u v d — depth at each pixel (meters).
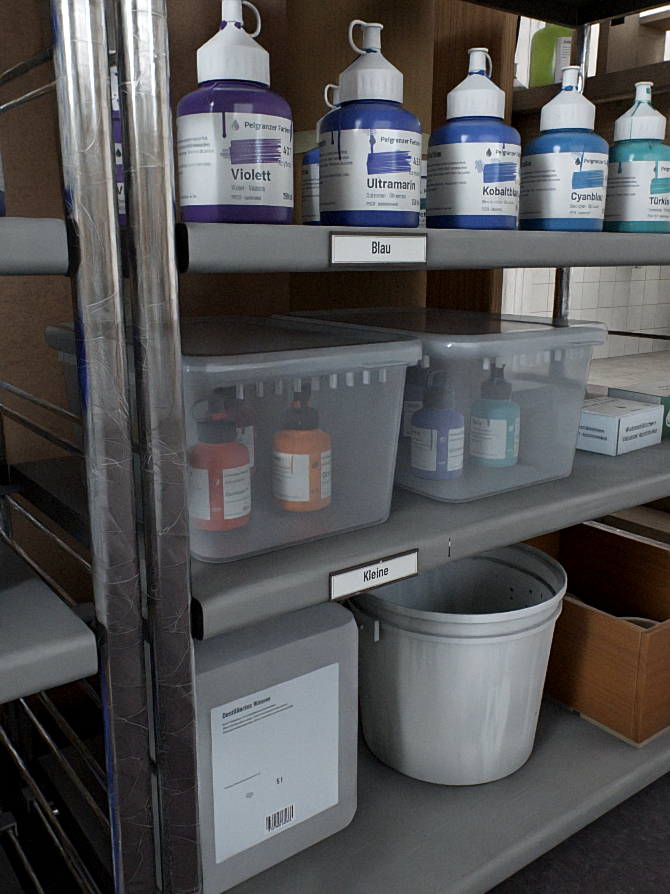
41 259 0.374
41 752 1.065
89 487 0.414
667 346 5.345
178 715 0.463
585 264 0.615
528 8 1.034
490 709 0.764
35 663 0.409
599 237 0.615
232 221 0.478
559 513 0.651
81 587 1.163
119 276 0.396
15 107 0.549
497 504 0.645
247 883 0.669
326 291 1.045
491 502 0.650
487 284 1.307
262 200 0.480
